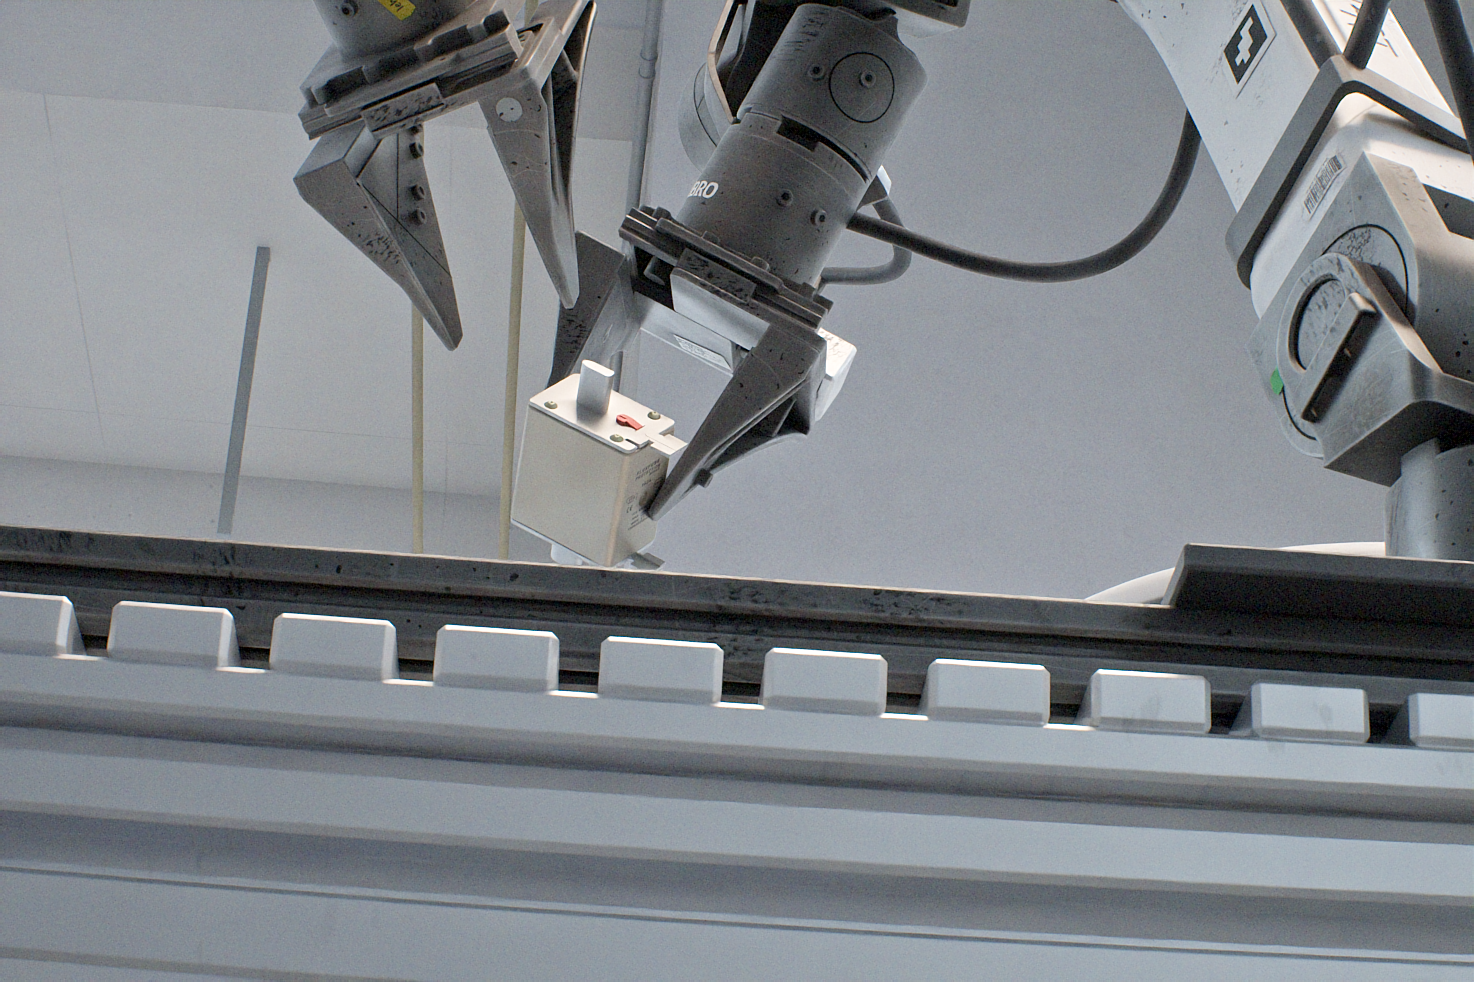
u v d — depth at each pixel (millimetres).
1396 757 609
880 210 1242
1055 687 626
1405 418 729
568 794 606
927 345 5125
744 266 1151
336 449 8447
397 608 625
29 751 602
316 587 628
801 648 626
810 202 1184
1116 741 607
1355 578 624
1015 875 605
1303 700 614
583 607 630
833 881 608
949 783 610
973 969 595
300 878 605
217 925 589
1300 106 820
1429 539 721
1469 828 614
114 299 7822
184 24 5575
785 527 4949
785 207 1180
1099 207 5281
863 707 608
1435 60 5494
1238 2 884
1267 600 633
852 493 4988
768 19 1253
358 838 600
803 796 609
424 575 628
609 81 5680
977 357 5124
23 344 8033
